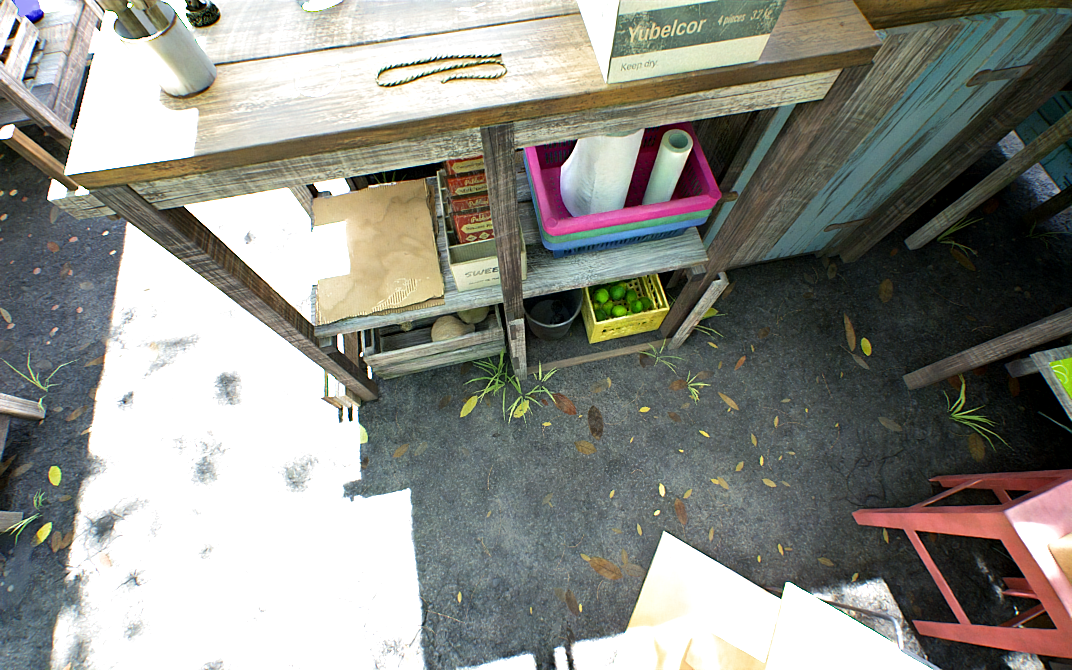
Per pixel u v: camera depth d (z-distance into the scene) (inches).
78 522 52.39
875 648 25.78
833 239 59.06
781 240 56.27
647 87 23.23
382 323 41.82
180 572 50.40
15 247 66.36
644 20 20.21
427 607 49.04
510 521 52.27
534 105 22.80
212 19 24.53
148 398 57.82
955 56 34.82
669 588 49.13
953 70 36.11
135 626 48.52
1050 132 47.63
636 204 43.62
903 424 56.25
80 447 55.57
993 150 72.51
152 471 54.46
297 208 68.80
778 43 23.99
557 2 25.32
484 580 50.01
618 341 60.48
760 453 54.99
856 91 35.91
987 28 32.98
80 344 60.63
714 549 51.07
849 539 51.41
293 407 57.31
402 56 23.73
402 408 57.22
